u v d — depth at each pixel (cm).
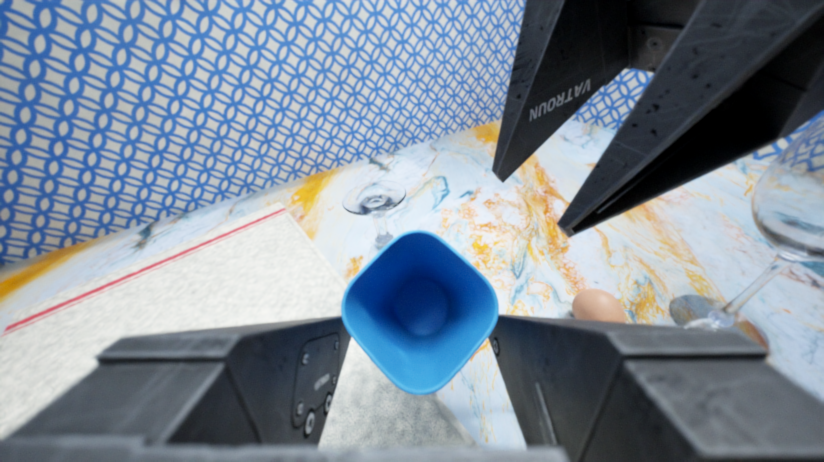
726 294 28.0
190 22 44.9
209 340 5.0
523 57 12.3
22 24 37.9
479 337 11.6
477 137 74.6
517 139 14.1
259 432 5.7
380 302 17.6
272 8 48.4
